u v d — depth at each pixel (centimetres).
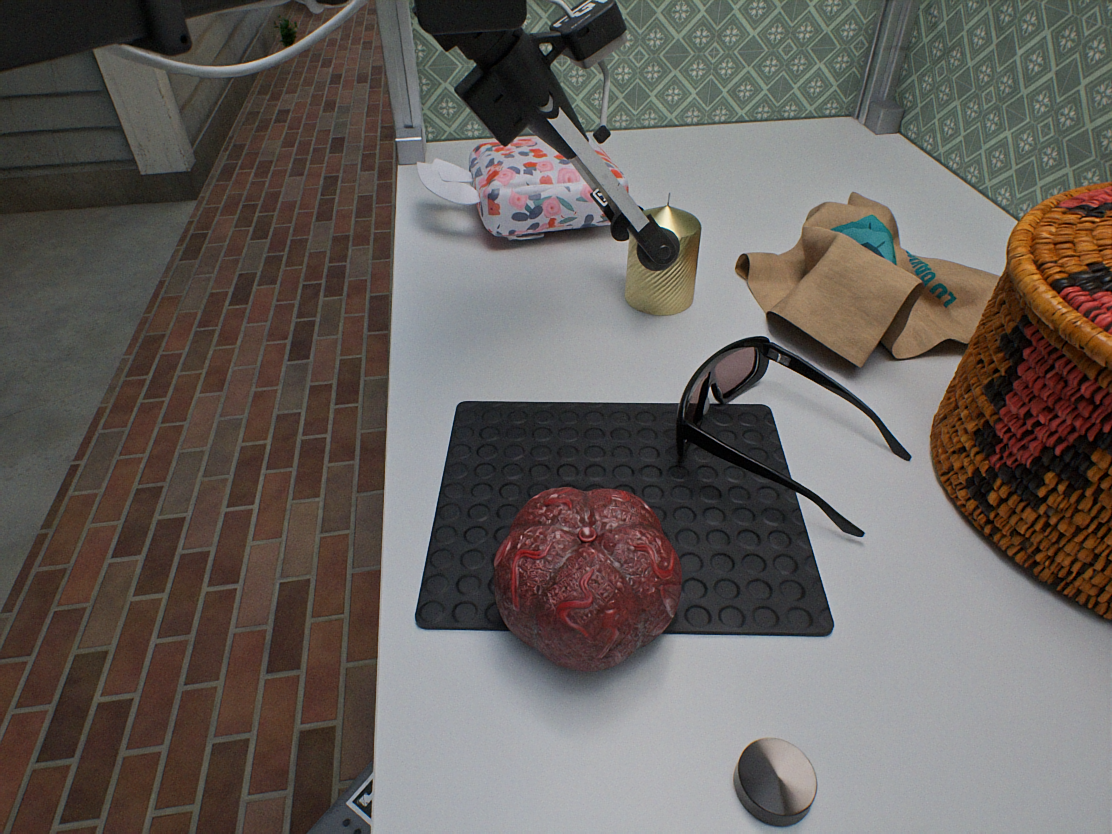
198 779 112.2
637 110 108.4
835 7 102.8
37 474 161.8
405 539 51.5
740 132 108.9
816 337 64.5
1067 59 77.5
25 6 23.4
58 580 140.3
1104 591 44.7
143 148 251.6
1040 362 43.8
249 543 146.8
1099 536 43.4
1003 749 40.0
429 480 55.7
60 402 180.5
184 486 158.7
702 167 99.4
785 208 89.8
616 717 41.6
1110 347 38.6
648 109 108.5
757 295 74.7
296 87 362.6
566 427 59.5
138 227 250.8
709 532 51.2
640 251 66.3
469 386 64.2
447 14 47.7
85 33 25.1
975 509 51.0
